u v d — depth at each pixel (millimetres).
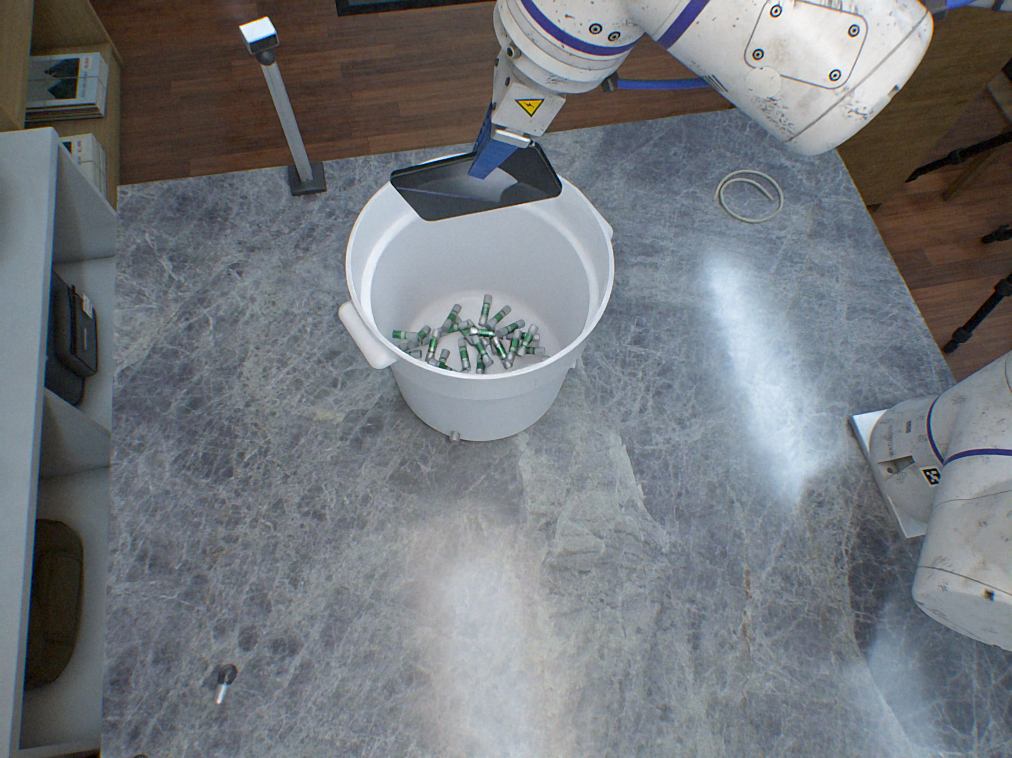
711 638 939
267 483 996
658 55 2493
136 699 875
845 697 917
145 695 877
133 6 2457
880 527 1015
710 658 928
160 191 1197
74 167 1607
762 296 1171
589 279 897
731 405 1084
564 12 425
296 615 924
